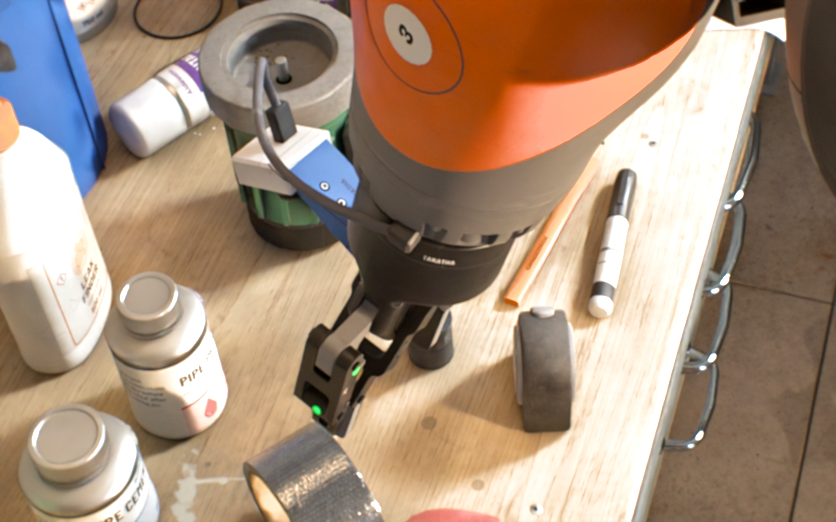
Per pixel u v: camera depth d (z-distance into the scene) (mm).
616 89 504
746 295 2158
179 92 1136
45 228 931
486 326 1027
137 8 1278
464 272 624
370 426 979
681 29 498
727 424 2015
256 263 1079
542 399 936
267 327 1040
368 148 572
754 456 1980
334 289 1058
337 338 643
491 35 471
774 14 549
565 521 923
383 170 570
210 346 946
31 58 1017
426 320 676
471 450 962
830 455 1973
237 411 994
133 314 902
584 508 928
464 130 518
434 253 611
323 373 659
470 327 1028
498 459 956
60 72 1056
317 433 870
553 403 939
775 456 1977
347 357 639
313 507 840
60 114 1070
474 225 575
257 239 1094
